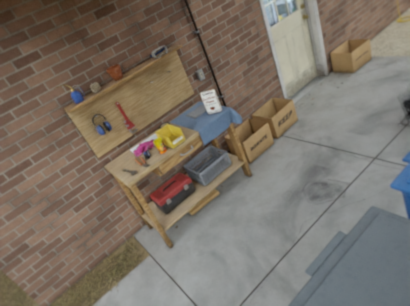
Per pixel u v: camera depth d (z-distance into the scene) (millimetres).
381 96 3777
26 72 2492
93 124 2851
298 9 4233
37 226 2797
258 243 2693
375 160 2983
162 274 2806
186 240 3028
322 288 1151
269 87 4074
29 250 2806
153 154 2821
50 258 2928
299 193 2986
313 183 3026
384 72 4188
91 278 3087
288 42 4254
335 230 2529
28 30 2442
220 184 3530
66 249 2994
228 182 3507
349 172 2976
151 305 2594
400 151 2964
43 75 2562
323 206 2762
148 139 3115
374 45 4932
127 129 3048
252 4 3615
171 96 3246
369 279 1119
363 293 1090
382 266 1140
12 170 2588
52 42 2548
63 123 2726
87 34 2681
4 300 3312
